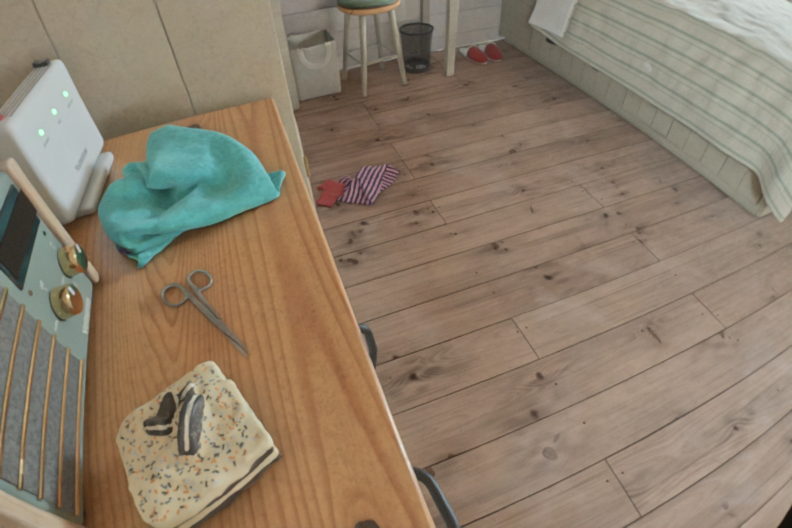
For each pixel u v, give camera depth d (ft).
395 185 5.679
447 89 7.512
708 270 4.325
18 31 1.515
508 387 3.622
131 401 0.958
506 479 3.104
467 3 8.284
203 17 1.768
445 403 3.565
